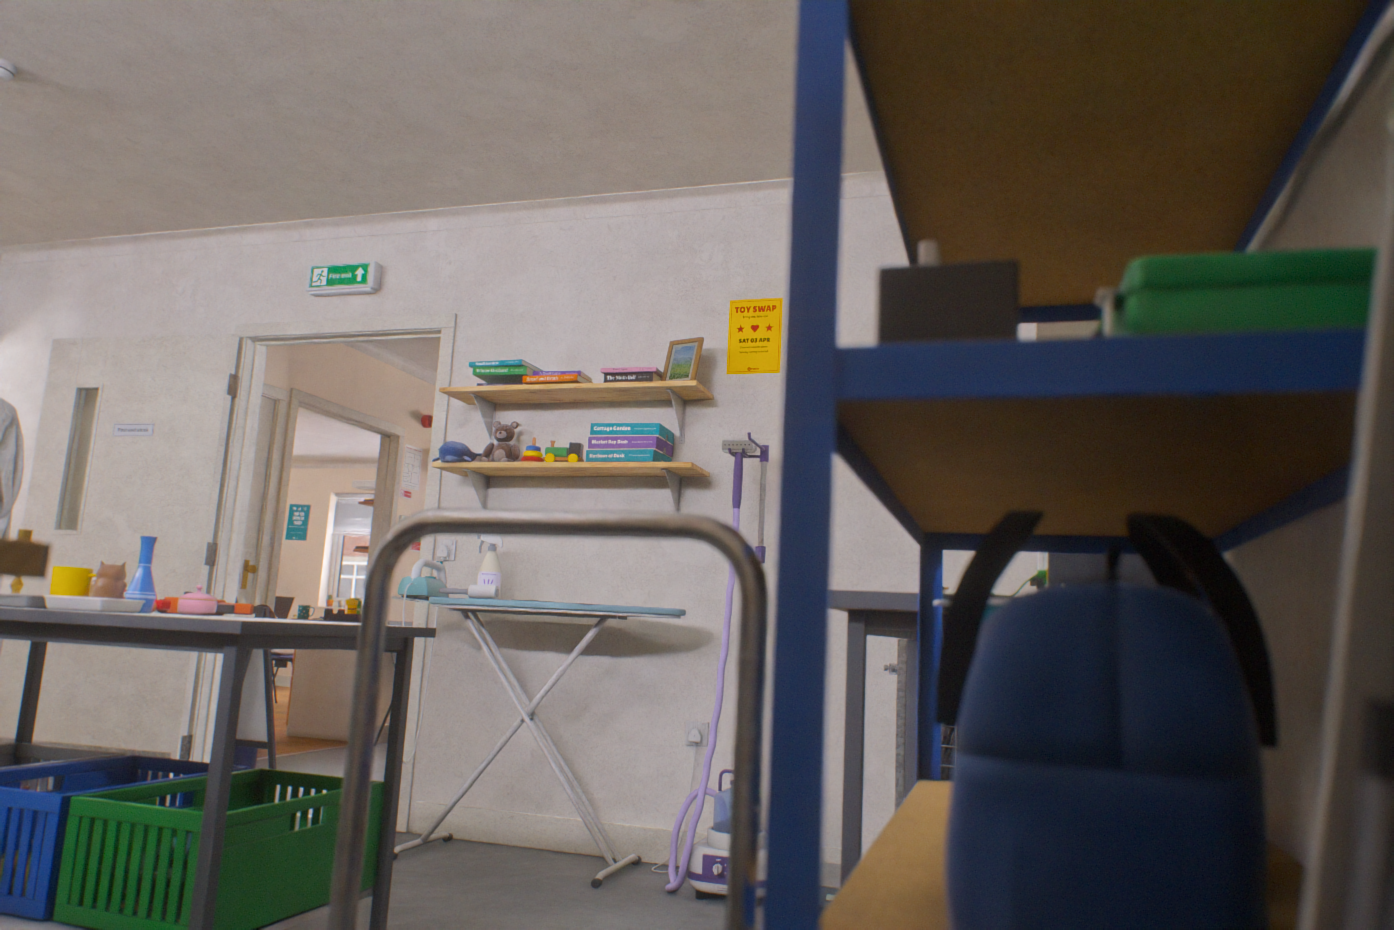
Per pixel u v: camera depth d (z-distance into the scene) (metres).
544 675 3.851
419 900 2.962
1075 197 1.192
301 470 11.693
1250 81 0.935
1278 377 0.549
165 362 4.518
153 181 4.158
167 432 4.449
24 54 3.238
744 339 3.850
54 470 4.567
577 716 3.784
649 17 2.875
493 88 3.300
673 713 3.679
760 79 3.166
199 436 4.403
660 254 4.018
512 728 3.572
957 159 1.114
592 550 3.883
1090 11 0.845
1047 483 1.050
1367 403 0.463
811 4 0.668
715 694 3.647
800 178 0.648
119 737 4.240
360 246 4.453
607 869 3.292
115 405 4.546
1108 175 1.133
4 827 2.011
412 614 6.961
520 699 3.863
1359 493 0.456
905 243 1.299
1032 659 0.604
